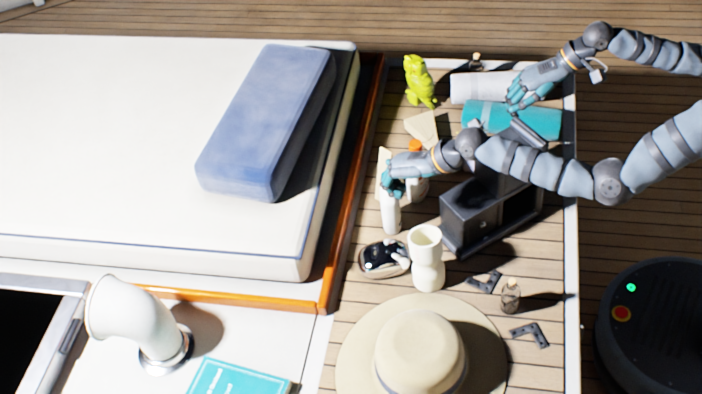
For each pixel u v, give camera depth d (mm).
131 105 1937
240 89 1779
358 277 1651
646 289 1986
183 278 1702
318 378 1506
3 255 1772
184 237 1625
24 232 1695
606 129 2683
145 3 3542
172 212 1677
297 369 1519
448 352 1396
